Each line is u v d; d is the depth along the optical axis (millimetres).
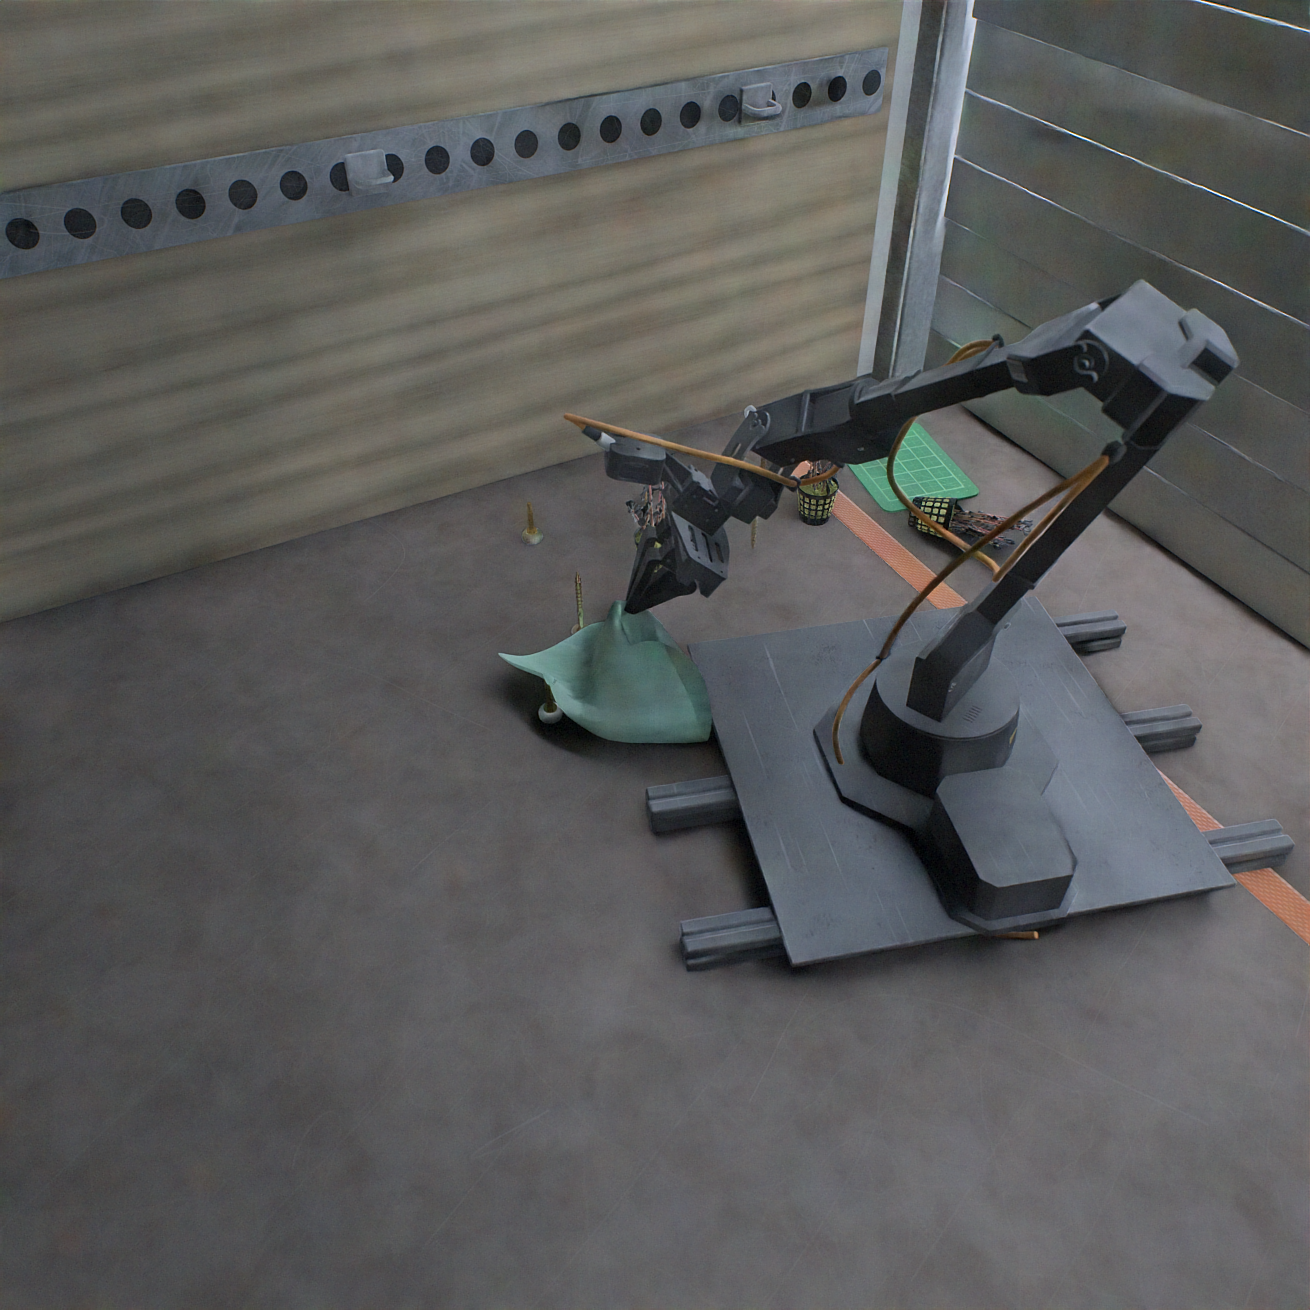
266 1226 769
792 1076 847
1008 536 1342
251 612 1245
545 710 1112
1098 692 1095
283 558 1317
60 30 943
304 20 1023
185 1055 861
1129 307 715
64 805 1044
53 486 1169
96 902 964
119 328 1107
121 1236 765
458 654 1193
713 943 897
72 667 1181
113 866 992
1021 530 1309
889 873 938
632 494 1410
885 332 1519
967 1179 790
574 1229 767
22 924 948
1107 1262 750
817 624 1226
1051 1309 729
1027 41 1247
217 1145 810
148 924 948
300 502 1316
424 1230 767
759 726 1063
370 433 1305
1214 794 1047
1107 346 687
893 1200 780
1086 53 1175
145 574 1278
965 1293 737
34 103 965
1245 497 1196
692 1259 753
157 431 1186
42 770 1075
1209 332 719
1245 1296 735
